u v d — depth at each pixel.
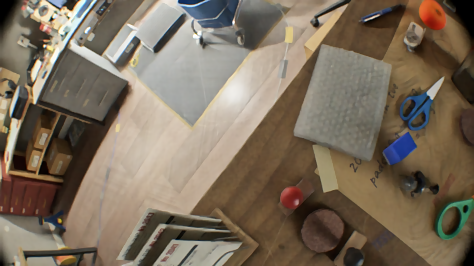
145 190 1.535
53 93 1.306
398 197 0.283
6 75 1.210
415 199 0.270
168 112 1.586
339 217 0.304
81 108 1.587
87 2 1.146
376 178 0.304
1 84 1.198
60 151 1.870
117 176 1.674
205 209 0.401
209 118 1.449
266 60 1.382
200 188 1.377
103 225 1.654
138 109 1.715
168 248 0.243
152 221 0.276
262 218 0.361
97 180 1.770
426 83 0.289
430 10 0.251
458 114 0.253
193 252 0.280
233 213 0.380
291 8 1.391
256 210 0.367
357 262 0.227
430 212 0.253
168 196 1.453
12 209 1.496
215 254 0.319
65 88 1.372
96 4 1.134
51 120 1.686
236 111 1.388
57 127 2.023
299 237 0.332
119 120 1.784
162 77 1.684
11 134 1.406
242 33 1.387
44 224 1.865
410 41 0.295
